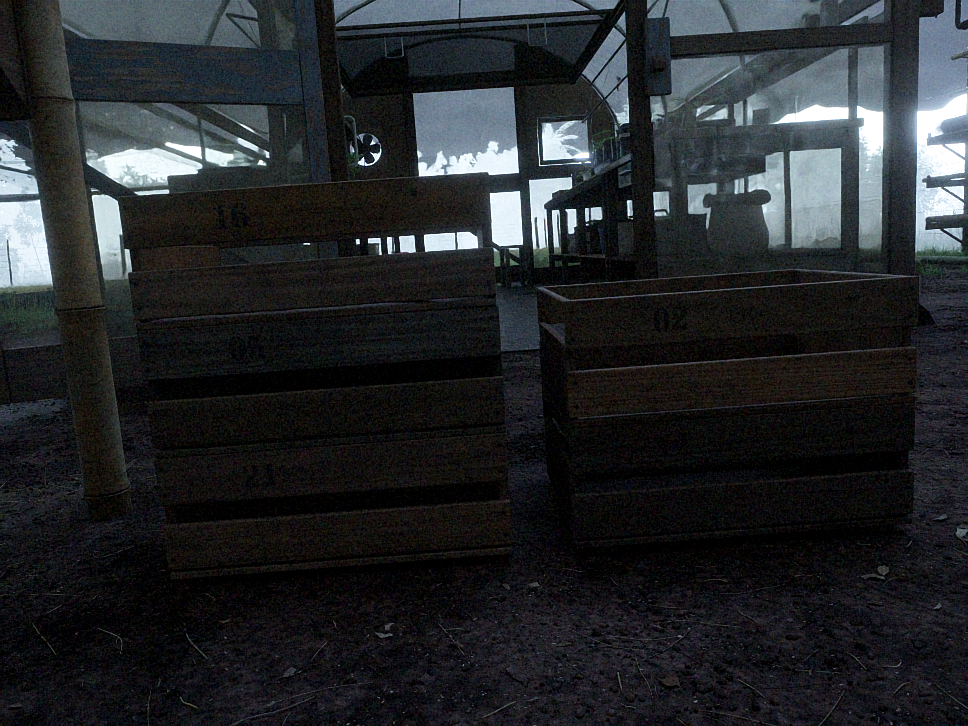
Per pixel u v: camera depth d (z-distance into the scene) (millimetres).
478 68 6389
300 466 938
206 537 949
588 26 5409
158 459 933
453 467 944
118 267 31489
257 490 942
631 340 926
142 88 2349
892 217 2776
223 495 941
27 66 1144
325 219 895
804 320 929
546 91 7326
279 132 2780
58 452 1743
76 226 1190
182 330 909
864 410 947
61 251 1184
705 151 2936
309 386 1250
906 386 945
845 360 938
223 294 904
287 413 928
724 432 947
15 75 1117
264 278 903
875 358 939
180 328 909
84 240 1201
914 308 931
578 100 7347
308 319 912
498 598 871
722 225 3119
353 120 3248
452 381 929
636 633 773
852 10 3120
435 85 6980
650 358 1259
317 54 2585
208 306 906
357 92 7070
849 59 2919
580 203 5361
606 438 944
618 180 3877
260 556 954
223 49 2446
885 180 2794
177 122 4073
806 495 962
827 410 946
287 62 2542
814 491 961
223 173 3462
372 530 953
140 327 908
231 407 925
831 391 943
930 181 6889
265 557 955
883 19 2985
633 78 2694
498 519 956
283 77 2541
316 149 2617
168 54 2373
